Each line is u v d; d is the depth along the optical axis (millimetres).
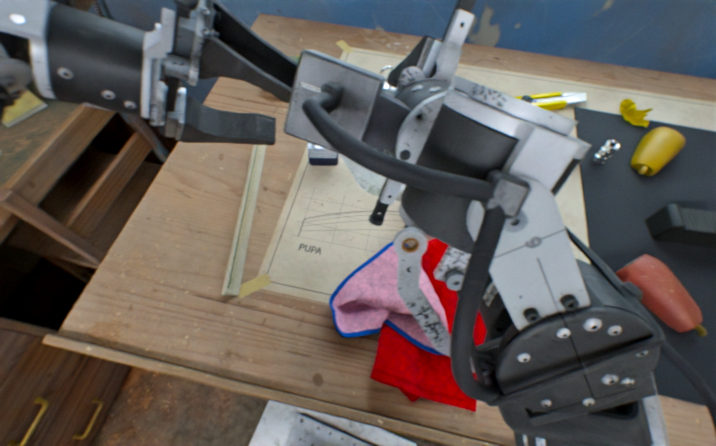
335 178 580
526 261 116
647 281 460
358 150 97
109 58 194
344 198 560
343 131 102
